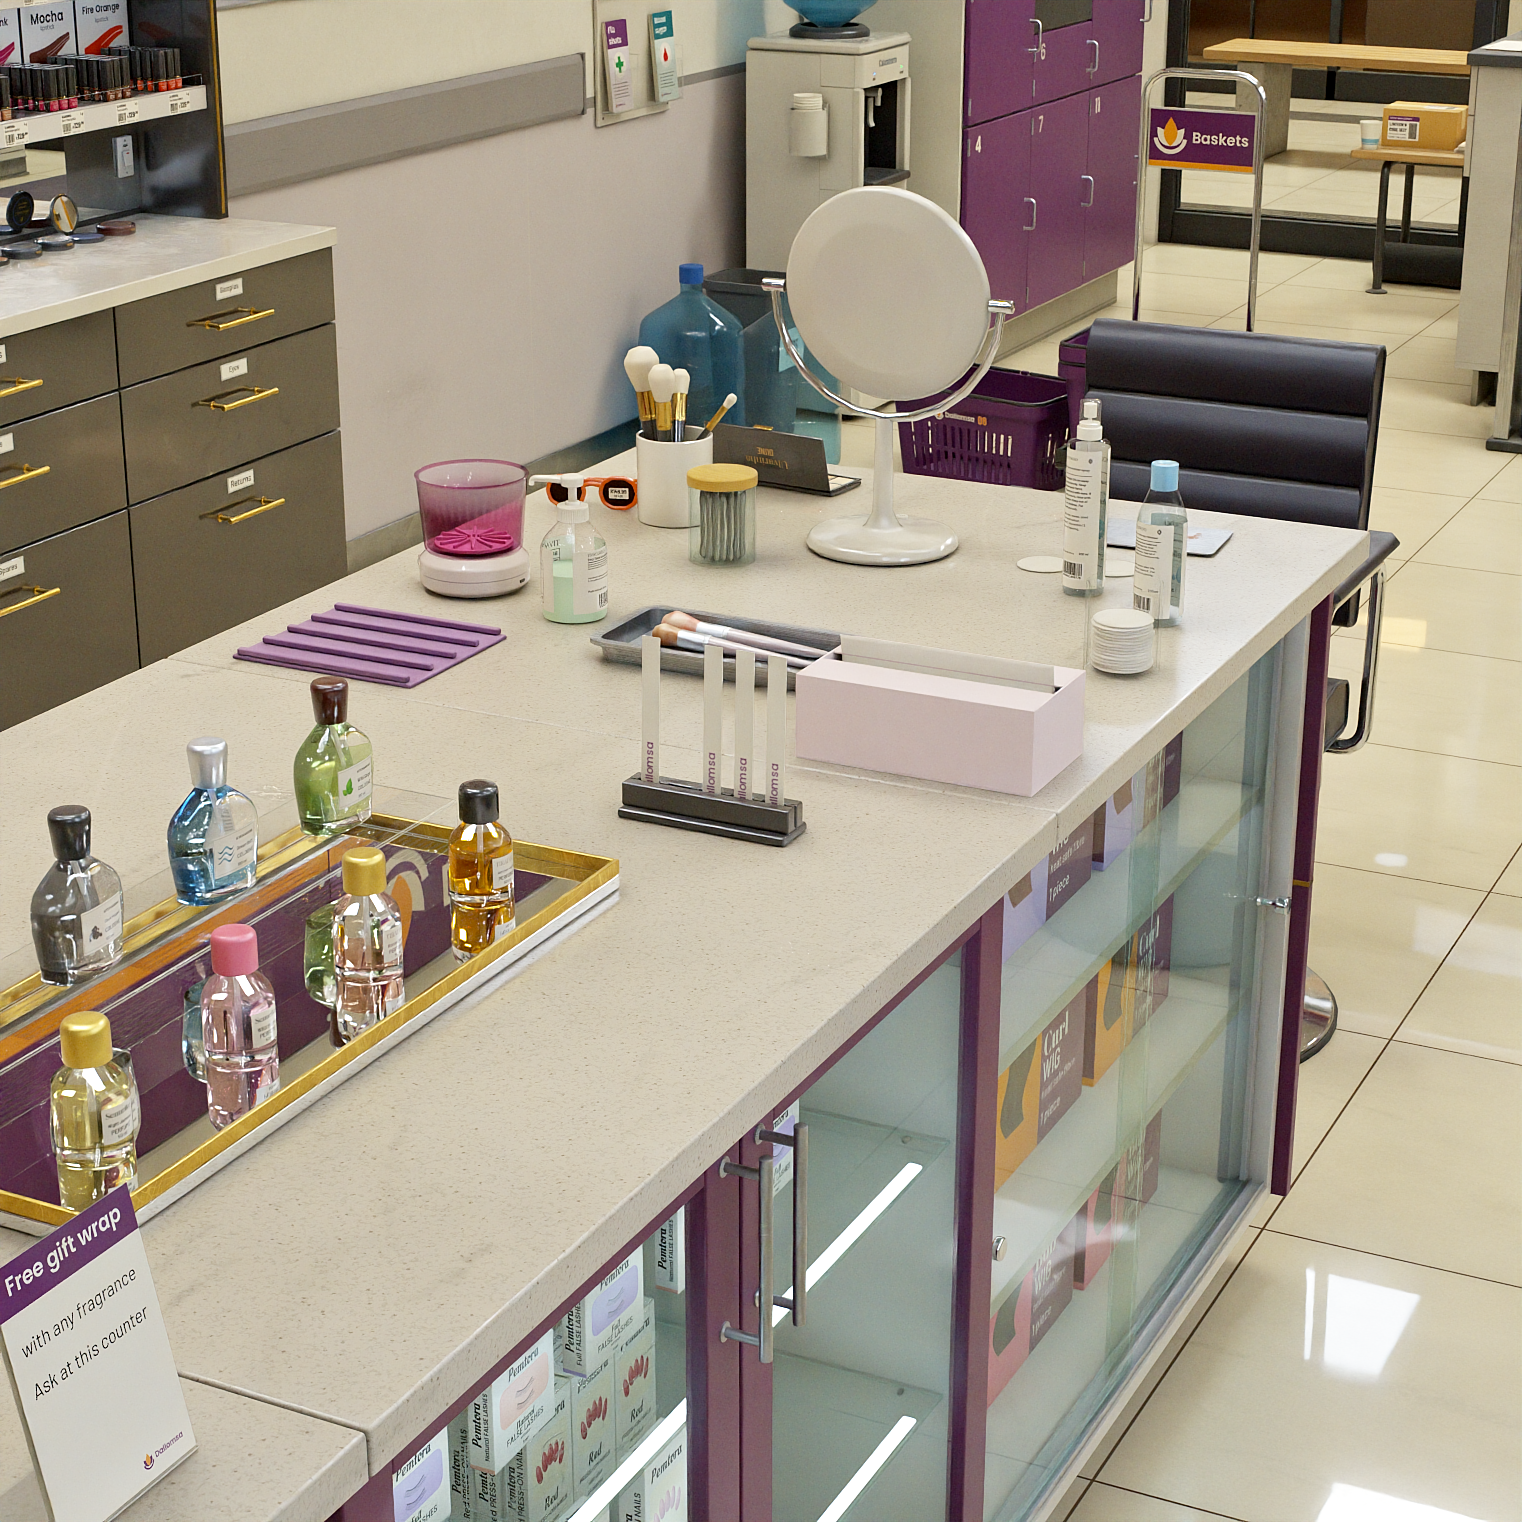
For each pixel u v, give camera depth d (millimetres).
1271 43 11971
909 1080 2454
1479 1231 3546
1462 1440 3117
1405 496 6844
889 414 3023
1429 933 4409
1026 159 8040
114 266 4827
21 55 4972
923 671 2465
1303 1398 3196
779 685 2254
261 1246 1681
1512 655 5700
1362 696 4032
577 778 2414
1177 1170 3133
